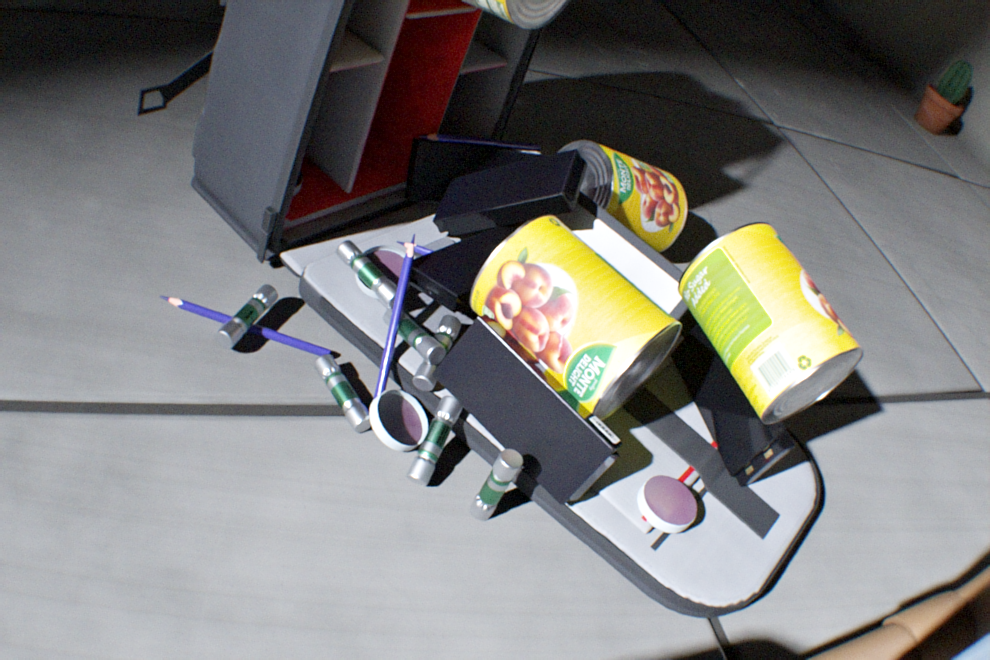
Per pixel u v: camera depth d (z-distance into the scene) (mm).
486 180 587
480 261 528
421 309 531
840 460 619
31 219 500
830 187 1023
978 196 1302
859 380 712
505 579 442
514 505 481
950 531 605
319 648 376
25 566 344
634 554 456
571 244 473
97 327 461
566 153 557
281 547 408
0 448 381
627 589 464
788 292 467
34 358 428
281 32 464
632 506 473
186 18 764
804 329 455
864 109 1366
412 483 467
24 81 602
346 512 437
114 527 378
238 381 474
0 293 449
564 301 453
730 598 456
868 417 675
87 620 339
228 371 477
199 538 393
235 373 477
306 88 464
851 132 1230
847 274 854
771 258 479
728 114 1059
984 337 889
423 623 406
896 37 1669
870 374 727
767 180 948
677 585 450
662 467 503
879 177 1128
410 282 515
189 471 419
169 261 521
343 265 543
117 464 404
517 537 465
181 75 550
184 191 575
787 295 466
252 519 413
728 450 524
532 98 875
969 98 1499
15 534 352
